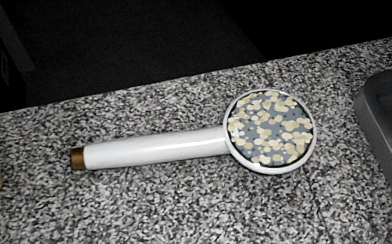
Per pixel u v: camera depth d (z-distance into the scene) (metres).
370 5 1.097
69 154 0.371
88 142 0.377
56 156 0.369
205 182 0.360
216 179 0.362
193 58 1.551
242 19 1.437
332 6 1.093
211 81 0.413
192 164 0.368
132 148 0.347
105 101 0.399
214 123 0.389
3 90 1.203
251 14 1.449
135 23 1.631
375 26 1.061
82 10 1.659
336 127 0.390
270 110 0.364
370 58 0.432
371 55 0.434
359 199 0.355
